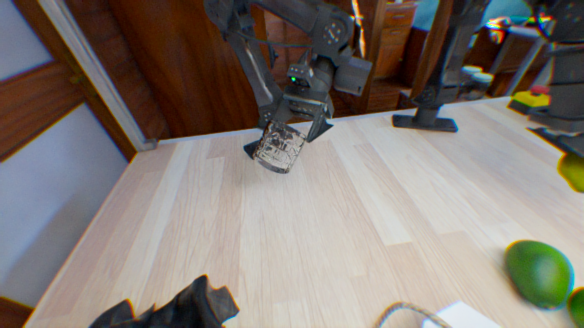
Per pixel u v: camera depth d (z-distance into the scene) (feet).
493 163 1.860
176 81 3.565
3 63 1.707
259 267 1.307
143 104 3.340
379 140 2.208
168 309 1.152
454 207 1.548
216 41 3.279
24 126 1.764
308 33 1.411
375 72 9.856
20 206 1.691
